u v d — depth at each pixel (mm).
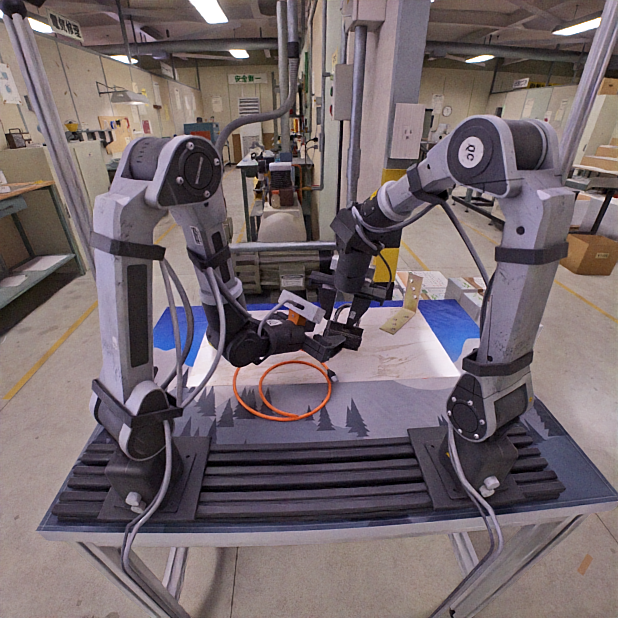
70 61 3174
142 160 287
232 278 402
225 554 973
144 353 324
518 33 6096
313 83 2705
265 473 441
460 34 6404
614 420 1381
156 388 327
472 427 351
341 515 406
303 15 4123
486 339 331
